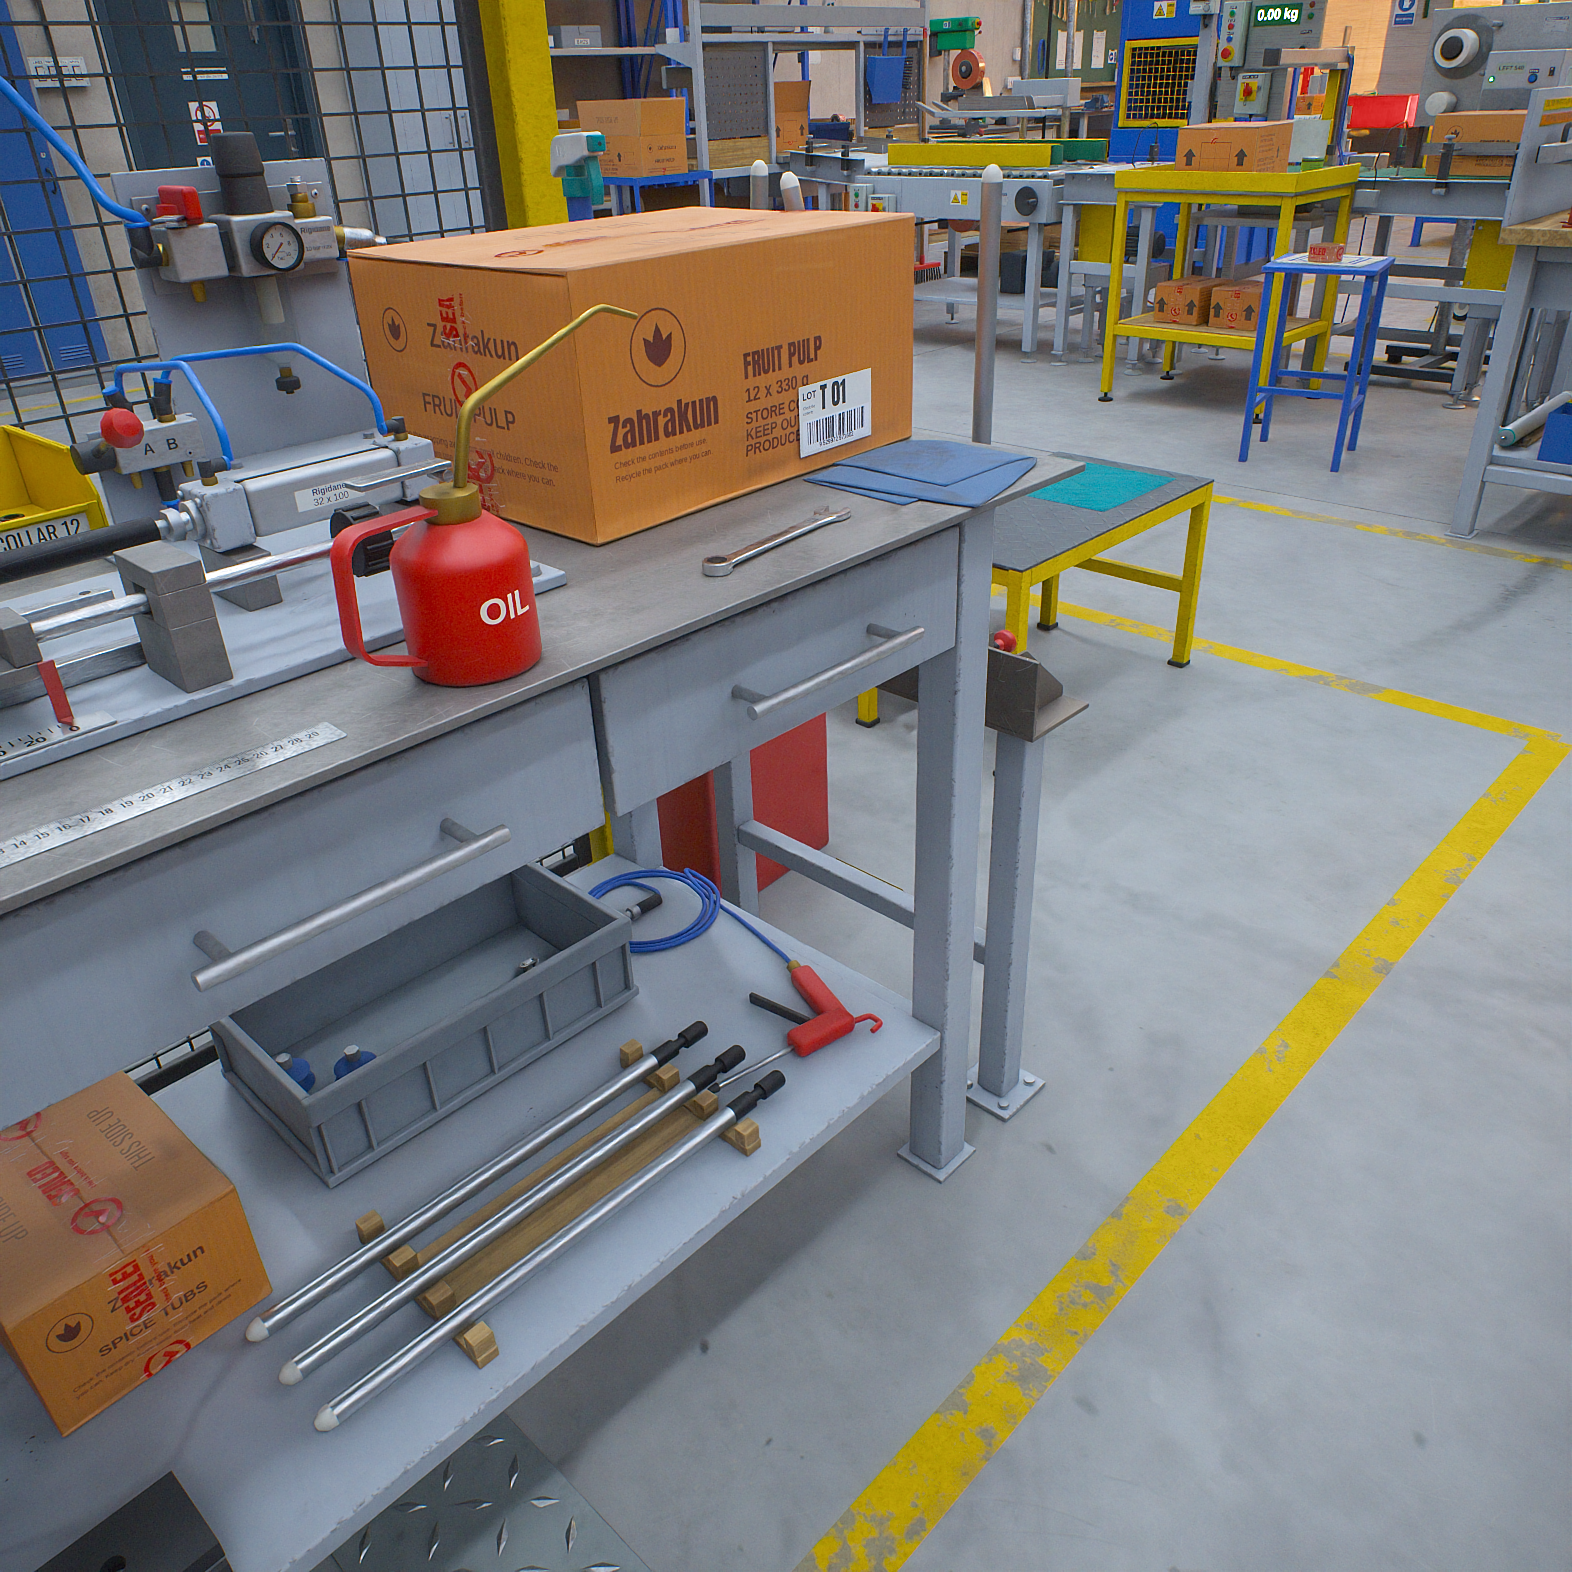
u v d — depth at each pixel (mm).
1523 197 3070
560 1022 1389
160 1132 1109
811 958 1565
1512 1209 1431
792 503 1030
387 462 874
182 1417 1017
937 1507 1155
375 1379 1008
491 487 1007
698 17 5711
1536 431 3518
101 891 644
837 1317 1338
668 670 894
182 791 631
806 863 1711
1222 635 2909
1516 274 3120
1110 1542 1122
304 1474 971
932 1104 1463
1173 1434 1209
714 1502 1167
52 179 1103
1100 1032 1721
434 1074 1276
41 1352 964
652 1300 1365
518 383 929
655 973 1509
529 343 903
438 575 695
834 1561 1116
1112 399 5021
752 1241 1430
